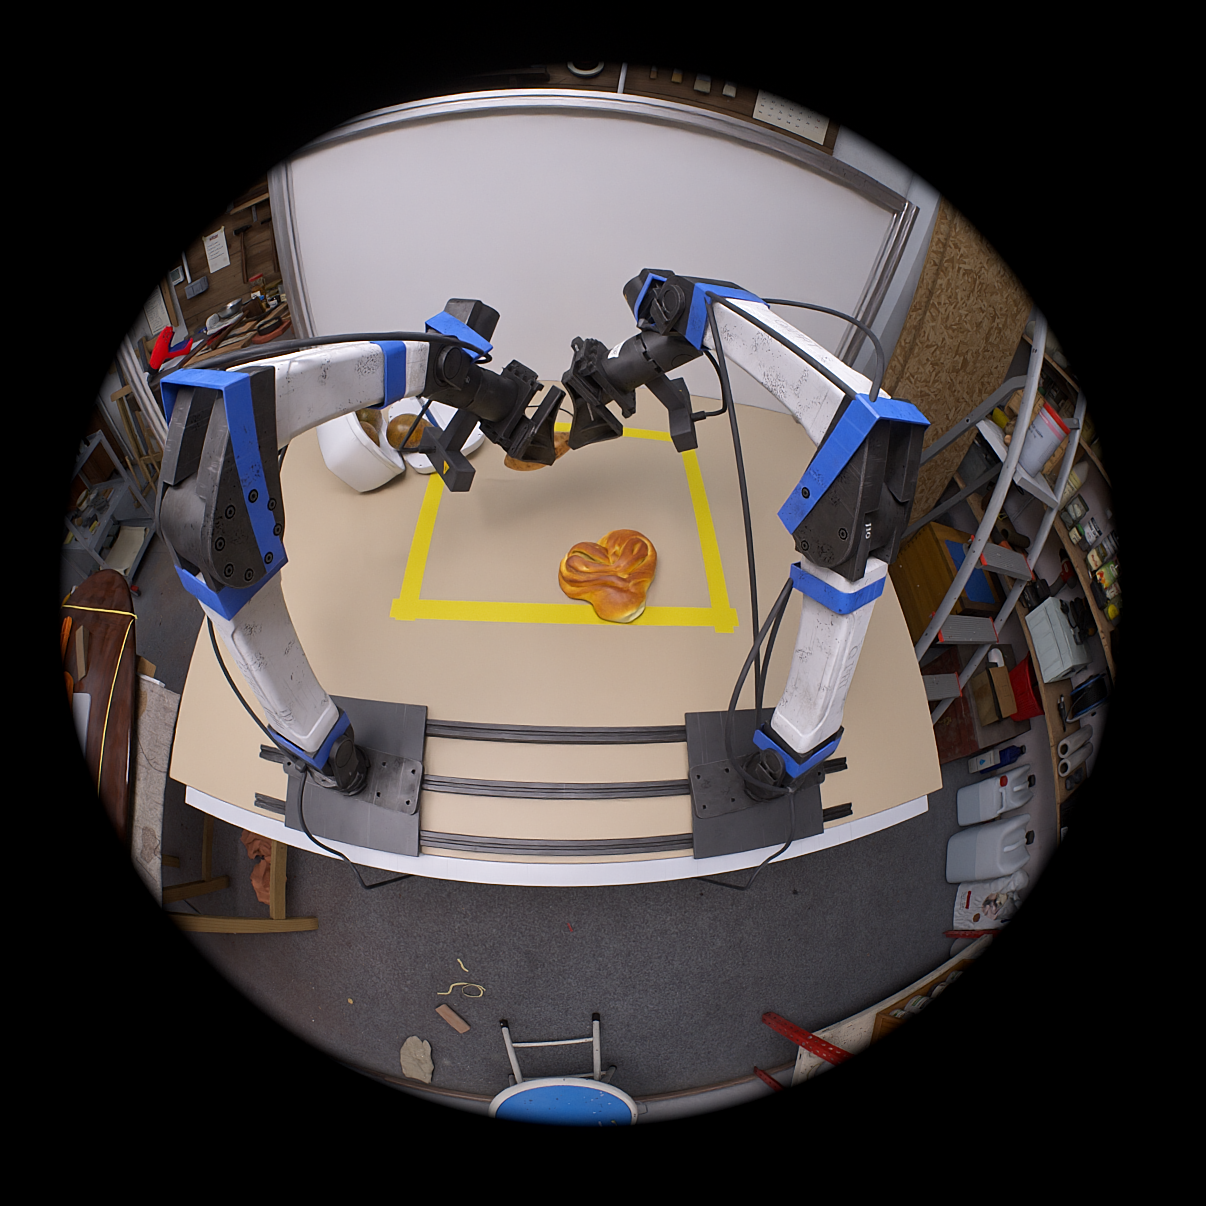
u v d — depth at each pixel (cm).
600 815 48.5
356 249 56.8
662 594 66.0
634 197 54.1
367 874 96.5
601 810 48.8
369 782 43.5
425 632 58.5
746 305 28.4
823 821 47.3
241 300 100.8
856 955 88.7
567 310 77.7
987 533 70.8
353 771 38.1
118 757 34.0
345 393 24.5
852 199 44.7
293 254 50.5
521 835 46.1
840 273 62.2
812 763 37.8
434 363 32.6
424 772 48.5
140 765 38.0
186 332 109.8
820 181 43.4
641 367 42.3
